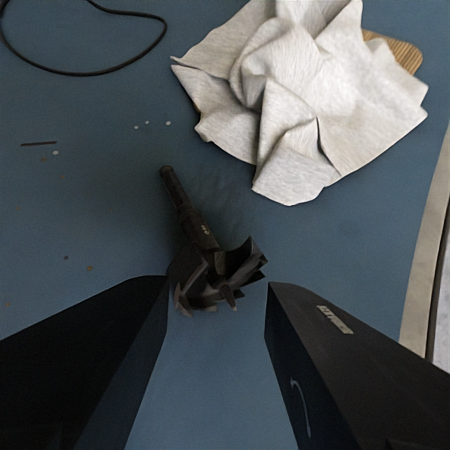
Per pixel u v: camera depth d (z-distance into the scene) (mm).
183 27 304
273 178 197
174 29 302
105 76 262
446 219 206
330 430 52
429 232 199
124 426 63
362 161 217
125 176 210
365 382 56
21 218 191
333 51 239
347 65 242
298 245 188
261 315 165
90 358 57
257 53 209
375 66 232
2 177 205
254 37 221
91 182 207
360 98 250
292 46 204
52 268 175
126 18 305
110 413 53
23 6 299
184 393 146
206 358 154
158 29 300
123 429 63
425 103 258
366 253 187
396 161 227
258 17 281
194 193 206
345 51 236
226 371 151
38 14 296
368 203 207
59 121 233
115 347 60
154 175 212
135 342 64
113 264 177
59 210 194
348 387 54
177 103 251
